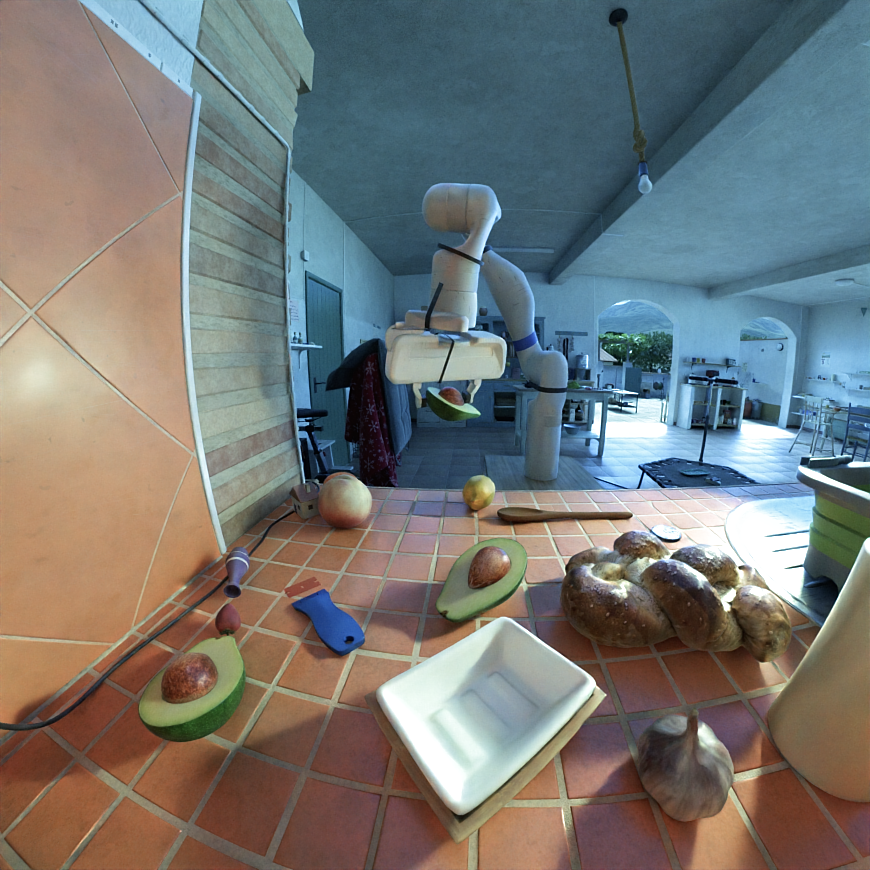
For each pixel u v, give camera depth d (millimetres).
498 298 690
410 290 5830
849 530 188
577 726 133
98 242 179
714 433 4877
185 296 288
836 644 91
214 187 308
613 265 4577
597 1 730
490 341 475
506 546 316
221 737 144
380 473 1951
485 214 358
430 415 5803
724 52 781
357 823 107
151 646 203
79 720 122
